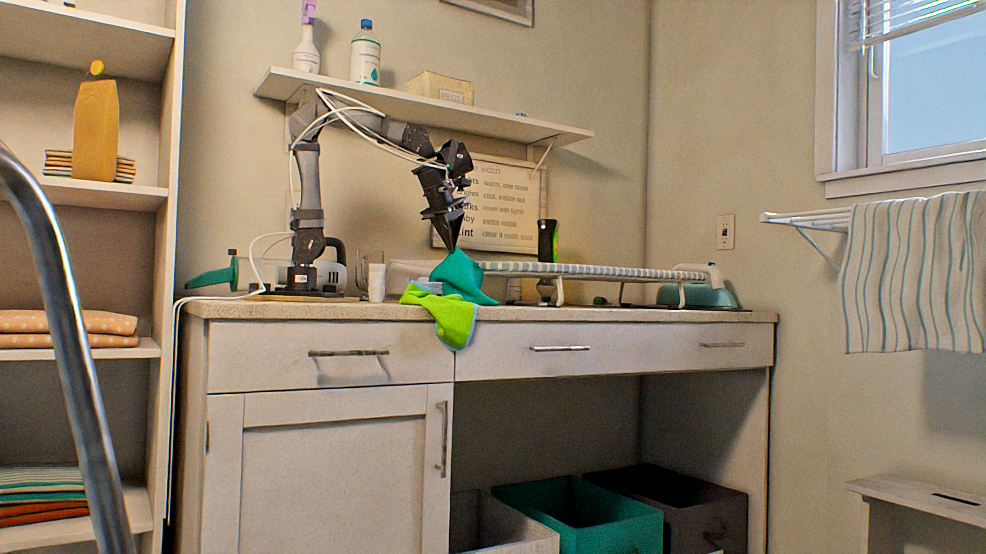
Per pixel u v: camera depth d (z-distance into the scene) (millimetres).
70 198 1354
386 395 1301
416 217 1964
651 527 1766
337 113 1347
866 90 1863
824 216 1558
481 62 2088
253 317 1164
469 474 2031
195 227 1644
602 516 1998
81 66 1476
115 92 1242
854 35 1872
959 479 1536
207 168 1660
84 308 1502
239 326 1157
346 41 1854
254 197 1719
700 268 2046
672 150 2362
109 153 1232
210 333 1132
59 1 1208
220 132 1677
